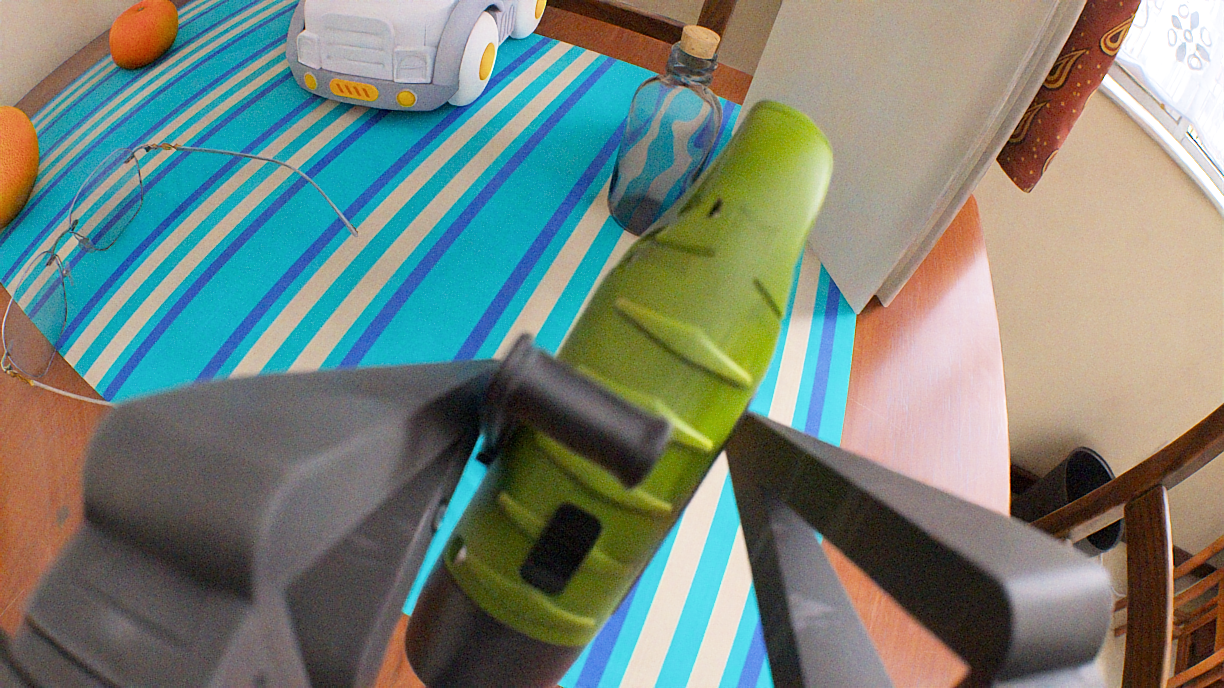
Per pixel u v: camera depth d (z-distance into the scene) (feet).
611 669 0.547
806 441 0.298
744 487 0.339
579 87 1.170
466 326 0.767
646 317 0.299
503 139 1.017
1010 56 0.540
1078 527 1.192
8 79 0.861
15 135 0.590
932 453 0.788
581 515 0.291
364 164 0.919
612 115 1.125
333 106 1.005
